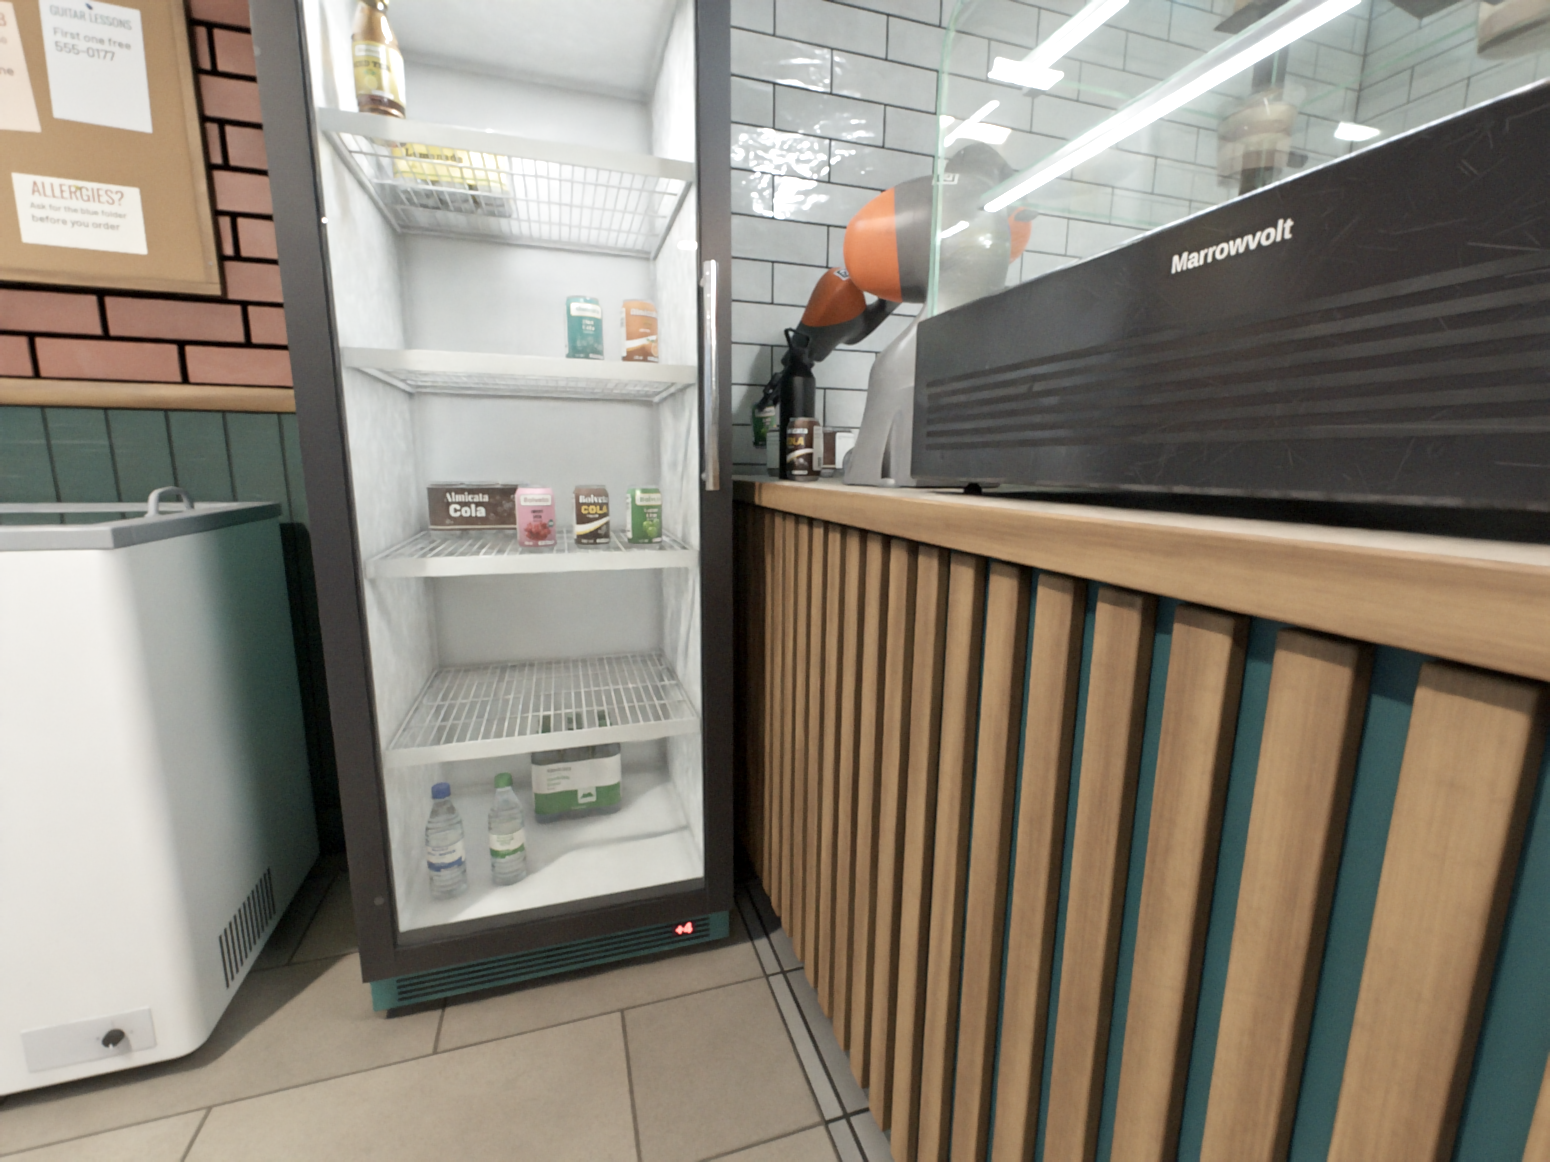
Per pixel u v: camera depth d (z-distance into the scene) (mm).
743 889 1521
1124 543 411
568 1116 991
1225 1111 390
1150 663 443
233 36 1328
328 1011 1174
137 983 998
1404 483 340
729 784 1230
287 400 1452
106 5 1253
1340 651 321
